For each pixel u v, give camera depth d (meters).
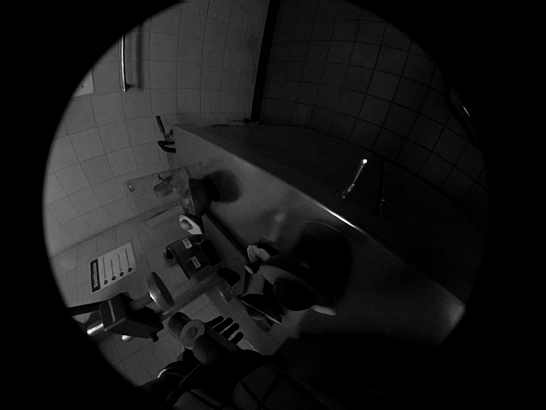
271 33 0.673
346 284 0.120
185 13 0.322
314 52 0.613
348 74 0.573
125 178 0.633
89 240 0.549
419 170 0.536
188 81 0.598
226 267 0.350
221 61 0.637
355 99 0.620
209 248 0.353
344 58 0.535
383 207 0.158
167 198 0.929
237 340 0.208
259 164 0.151
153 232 0.739
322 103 0.755
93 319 0.293
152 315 0.235
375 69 0.470
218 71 0.671
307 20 0.507
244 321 0.487
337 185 0.179
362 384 0.072
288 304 0.104
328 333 0.177
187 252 0.454
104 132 0.432
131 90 0.425
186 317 0.067
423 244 0.112
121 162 0.574
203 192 0.218
